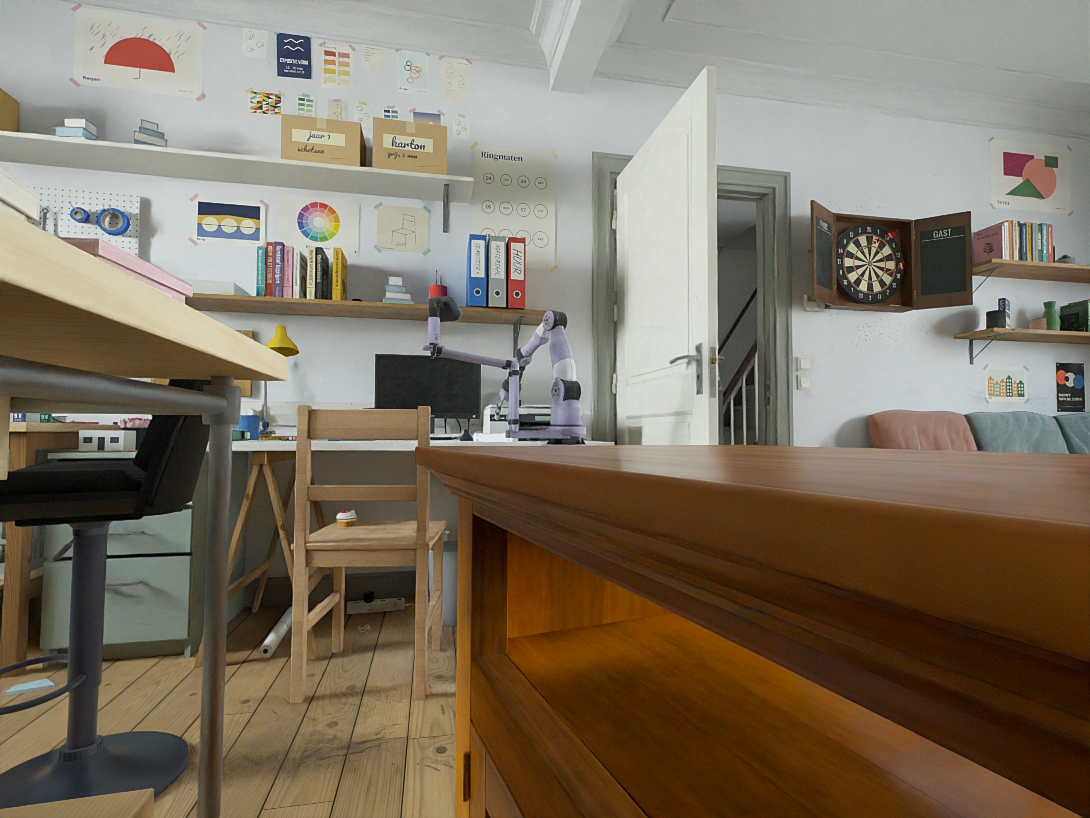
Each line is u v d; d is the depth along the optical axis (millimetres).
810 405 3009
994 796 391
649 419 2421
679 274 2152
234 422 738
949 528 117
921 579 122
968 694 142
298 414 1584
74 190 2340
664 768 419
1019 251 3088
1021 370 3287
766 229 3023
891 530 128
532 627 697
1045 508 122
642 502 224
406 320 2607
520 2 2489
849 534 138
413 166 2412
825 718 495
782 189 3008
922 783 404
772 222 3004
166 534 1851
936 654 142
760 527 165
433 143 2435
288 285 2318
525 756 463
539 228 2747
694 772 414
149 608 1834
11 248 282
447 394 2481
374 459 2556
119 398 484
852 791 394
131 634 1821
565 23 2466
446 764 1271
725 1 2481
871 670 174
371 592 2361
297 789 1183
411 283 2618
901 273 3092
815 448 688
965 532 114
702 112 1987
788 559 155
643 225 2499
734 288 5735
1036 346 3316
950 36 2703
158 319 430
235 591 1947
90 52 2391
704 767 420
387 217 2606
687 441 2072
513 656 627
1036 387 3305
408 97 2648
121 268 448
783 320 2980
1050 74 2990
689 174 2098
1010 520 108
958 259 2975
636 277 2569
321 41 2580
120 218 2369
